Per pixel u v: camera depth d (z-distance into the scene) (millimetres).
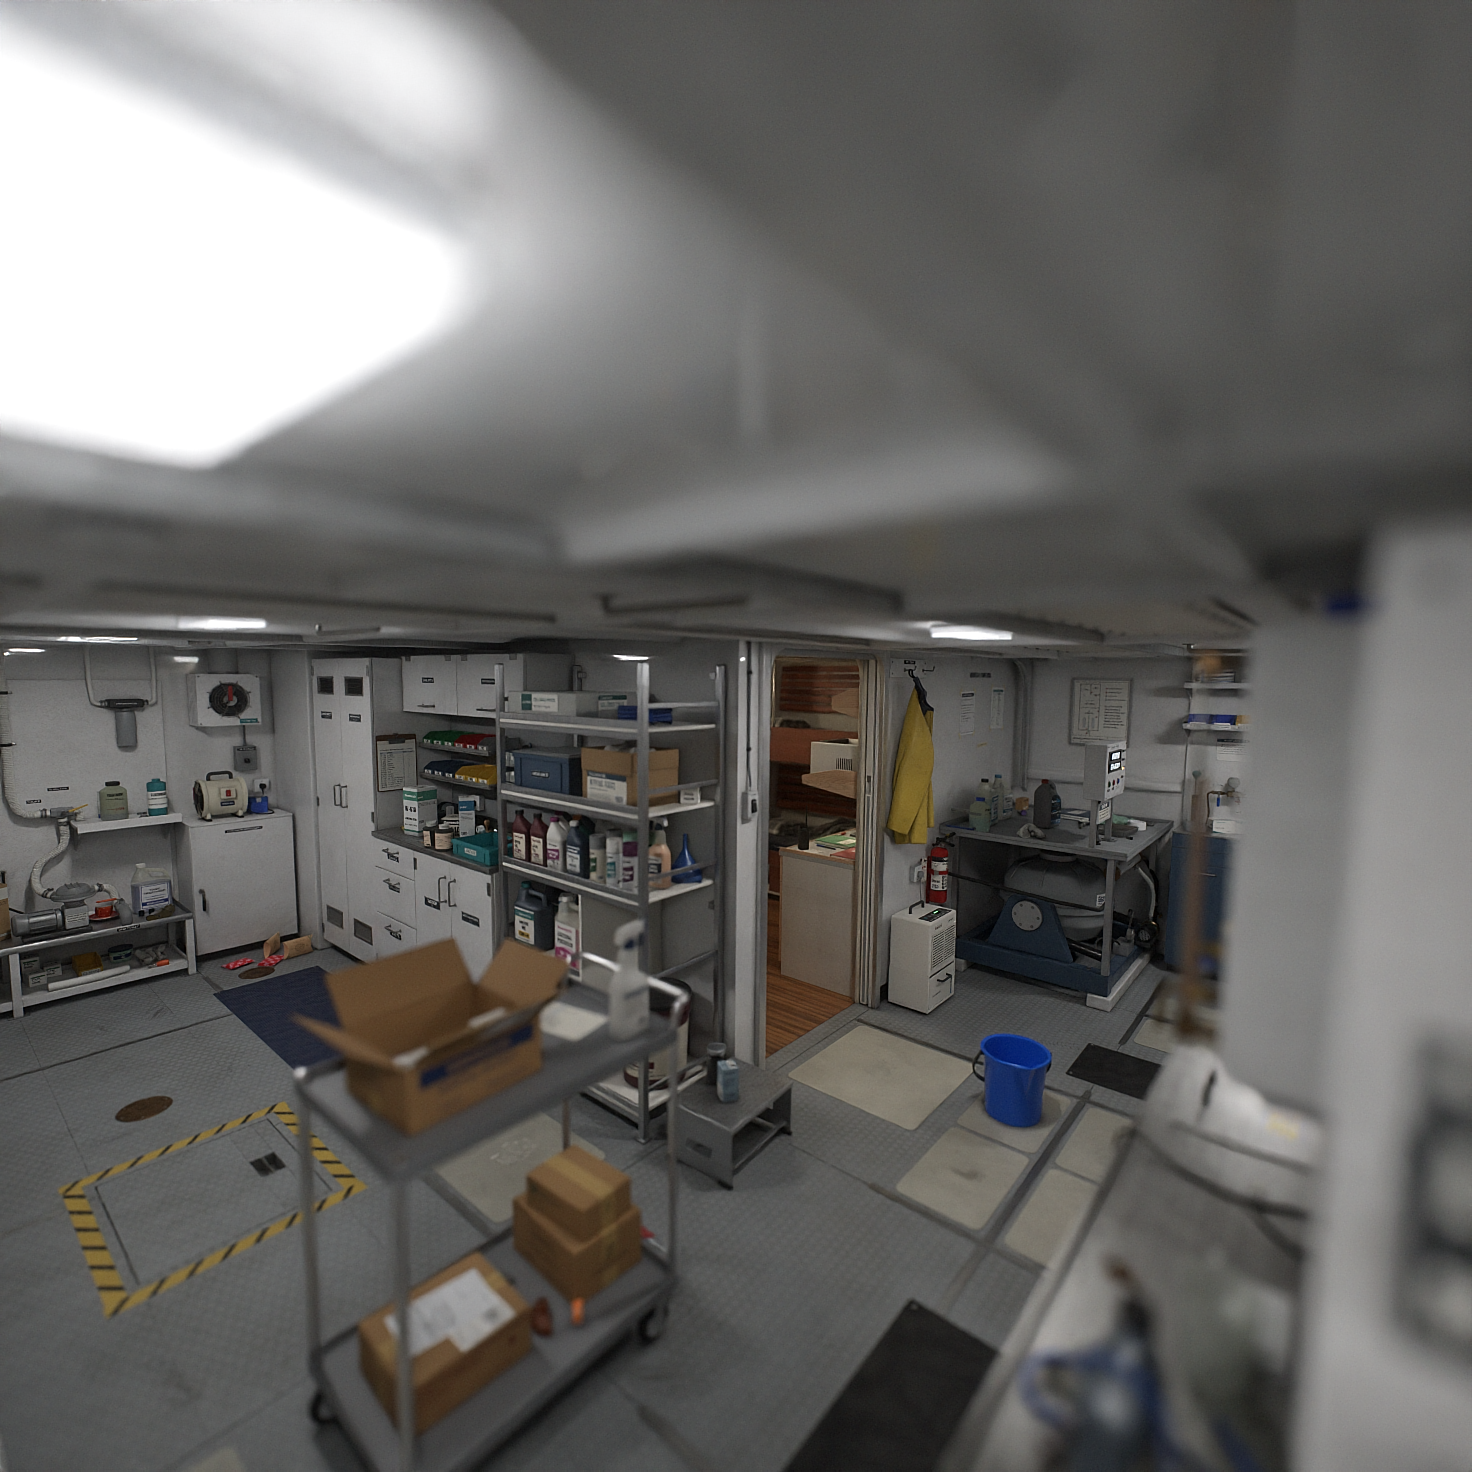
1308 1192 1329
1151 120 234
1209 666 1000
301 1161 1692
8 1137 2815
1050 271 296
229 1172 2630
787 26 172
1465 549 490
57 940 3877
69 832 4178
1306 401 426
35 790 4115
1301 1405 938
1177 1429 906
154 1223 2384
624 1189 2030
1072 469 481
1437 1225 407
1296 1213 1272
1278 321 363
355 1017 1674
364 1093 1602
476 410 496
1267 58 210
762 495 679
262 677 4941
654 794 2917
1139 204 271
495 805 4167
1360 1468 558
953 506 580
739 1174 2646
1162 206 272
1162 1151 1441
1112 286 325
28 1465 1655
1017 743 5335
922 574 1256
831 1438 1727
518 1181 2595
